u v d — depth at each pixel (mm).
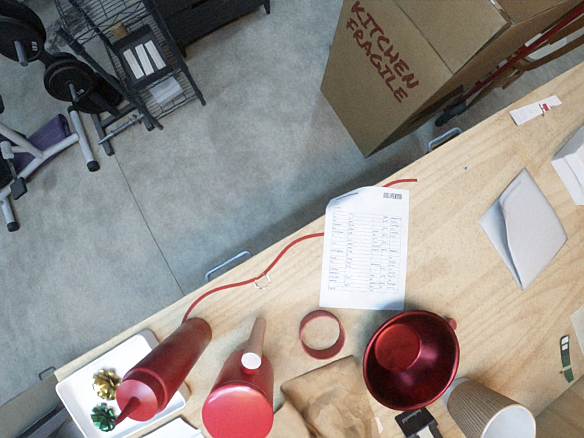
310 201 1308
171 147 1307
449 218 402
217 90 1343
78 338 1202
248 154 1317
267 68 1364
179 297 1244
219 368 370
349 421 347
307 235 390
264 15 1396
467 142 415
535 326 392
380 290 387
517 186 406
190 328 327
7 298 1199
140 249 1257
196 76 1346
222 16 1233
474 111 1390
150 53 980
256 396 256
